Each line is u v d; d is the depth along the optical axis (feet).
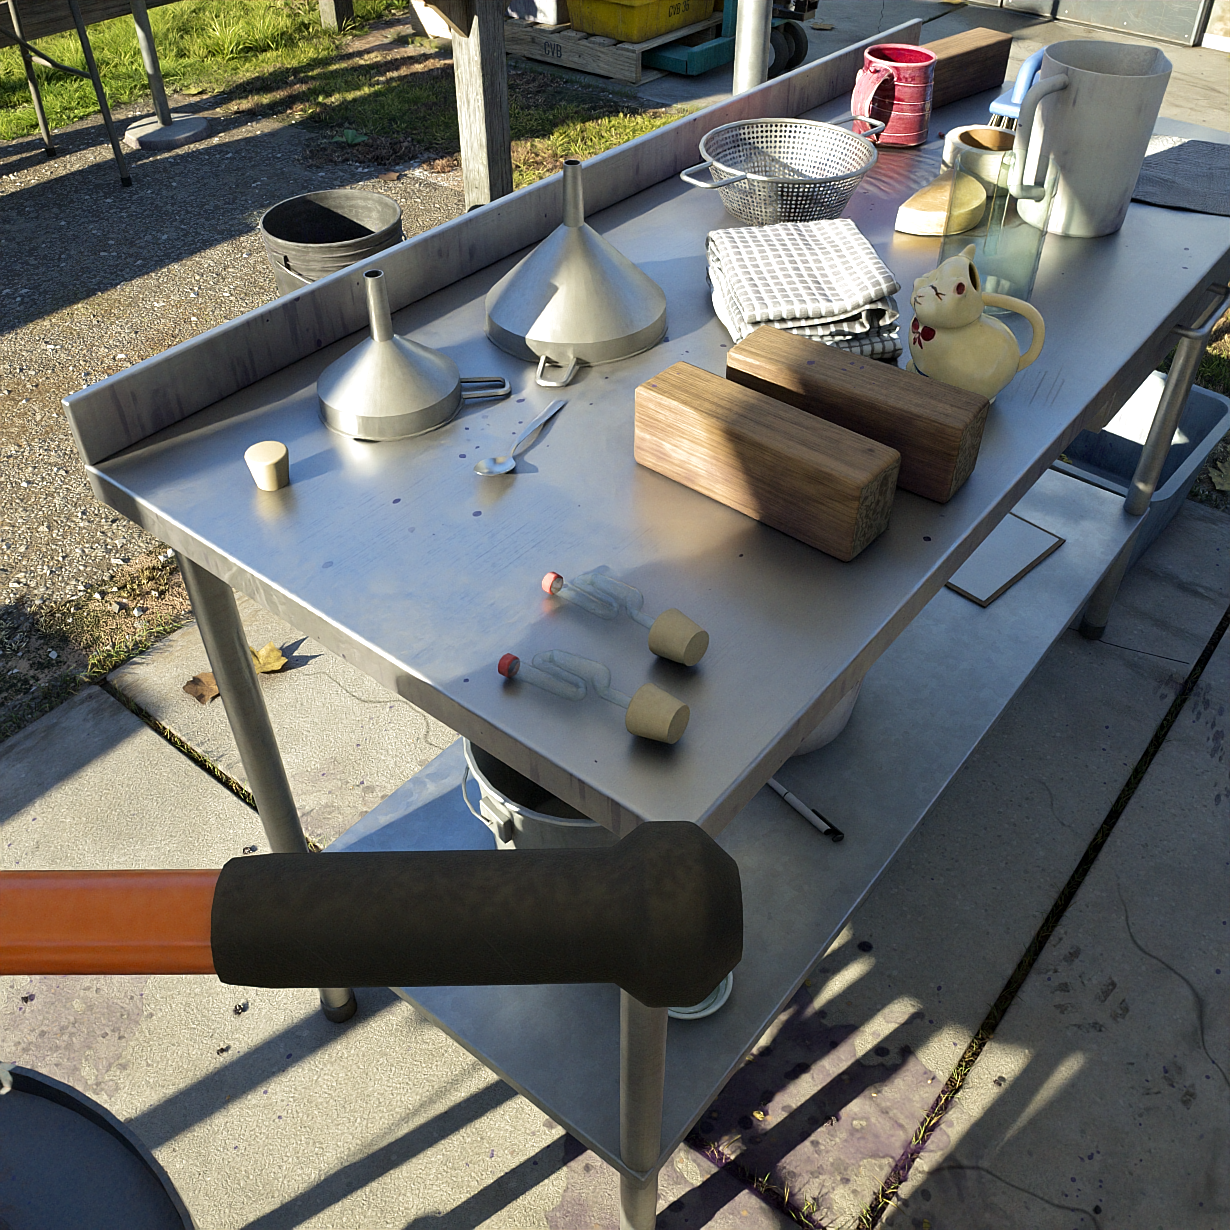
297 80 14.259
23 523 7.469
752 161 4.369
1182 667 6.485
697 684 2.406
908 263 3.929
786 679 2.418
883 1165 4.407
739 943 0.873
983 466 3.010
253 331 3.234
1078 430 3.300
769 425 2.728
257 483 2.914
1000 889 5.367
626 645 2.494
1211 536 7.400
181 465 3.005
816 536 2.713
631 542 2.763
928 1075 4.683
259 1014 4.877
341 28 15.912
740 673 2.431
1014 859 5.495
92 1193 2.756
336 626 2.549
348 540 2.766
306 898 0.861
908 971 5.045
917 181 4.495
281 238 8.525
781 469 2.676
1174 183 4.489
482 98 8.751
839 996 4.955
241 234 10.879
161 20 16.178
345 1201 4.296
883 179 4.506
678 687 2.399
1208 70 15.138
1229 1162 4.394
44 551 7.248
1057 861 5.485
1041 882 5.395
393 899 0.862
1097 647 6.608
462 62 8.675
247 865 0.886
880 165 4.620
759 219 4.074
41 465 7.972
